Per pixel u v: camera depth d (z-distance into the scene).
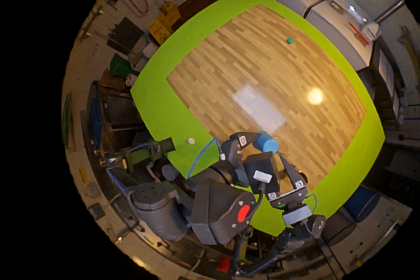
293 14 0.559
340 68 0.545
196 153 0.526
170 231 0.057
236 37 0.547
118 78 1.138
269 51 0.544
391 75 0.537
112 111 0.745
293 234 0.181
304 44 0.547
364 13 0.416
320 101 0.535
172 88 0.537
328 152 0.524
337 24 0.550
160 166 1.405
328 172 0.520
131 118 1.067
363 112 0.533
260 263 0.121
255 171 0.153
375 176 1.382
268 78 0.538
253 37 0.547
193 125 0.532
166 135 0.529
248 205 0.107
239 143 0.239
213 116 0.531
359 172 0.518
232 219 0.081
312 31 0.554
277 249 0.150
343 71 0.544
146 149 0.329
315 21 0.657
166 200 0.076
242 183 0.202
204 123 0.530
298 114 0.532
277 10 0.560
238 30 0.549
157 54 0.548
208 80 0.538
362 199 0.740
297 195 0.248
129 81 1.285
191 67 0.541
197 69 0.540
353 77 0.544
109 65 0.874
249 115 0.532
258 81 0.538
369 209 0.546
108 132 0.541
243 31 0.549
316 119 0.531
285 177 0.520
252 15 0.554
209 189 0.111
